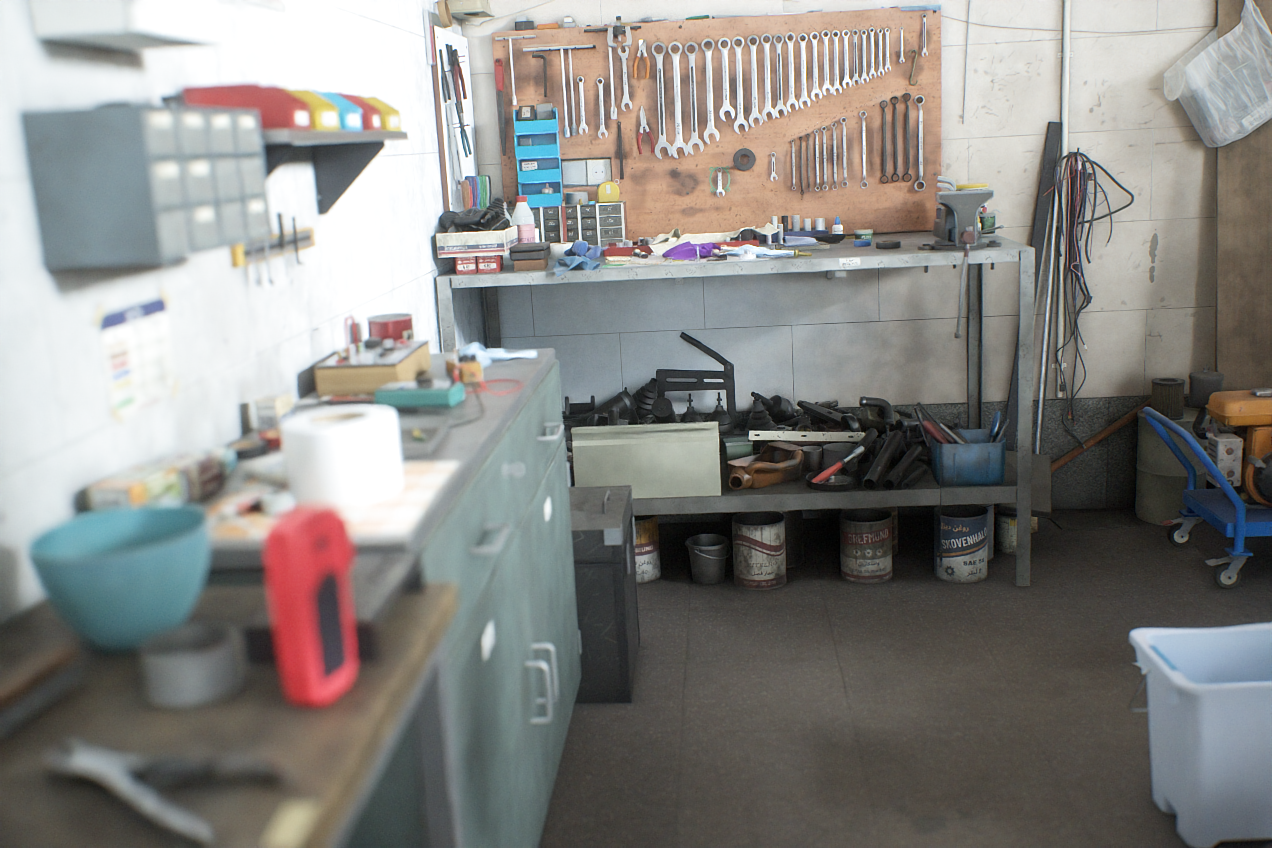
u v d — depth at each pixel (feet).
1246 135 13.330
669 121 13.806
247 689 3.981
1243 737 7.563
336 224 9.042
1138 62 13.469
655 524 12.949
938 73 13.523
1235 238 13.453
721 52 13.611
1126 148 13.673
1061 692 9.977
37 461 5.014
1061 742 9.180
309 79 8.565
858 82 13.594
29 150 5.005
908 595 12.210
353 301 9.381
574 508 10.522
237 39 7.297
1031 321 11.711
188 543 4.287
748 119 13.750
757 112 13.644
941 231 11.972
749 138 13.794
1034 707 9.748
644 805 8.630
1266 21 13.191
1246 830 7.723
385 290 10.284
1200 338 14.077
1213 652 8.262
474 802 5.851
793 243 12.644
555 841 8.245
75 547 4.561
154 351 6.069
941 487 12.160
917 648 10.965
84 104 5.499
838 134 13.727
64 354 5.251
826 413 13.872
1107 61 13.486
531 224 12.616
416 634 4.358
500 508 6.838
